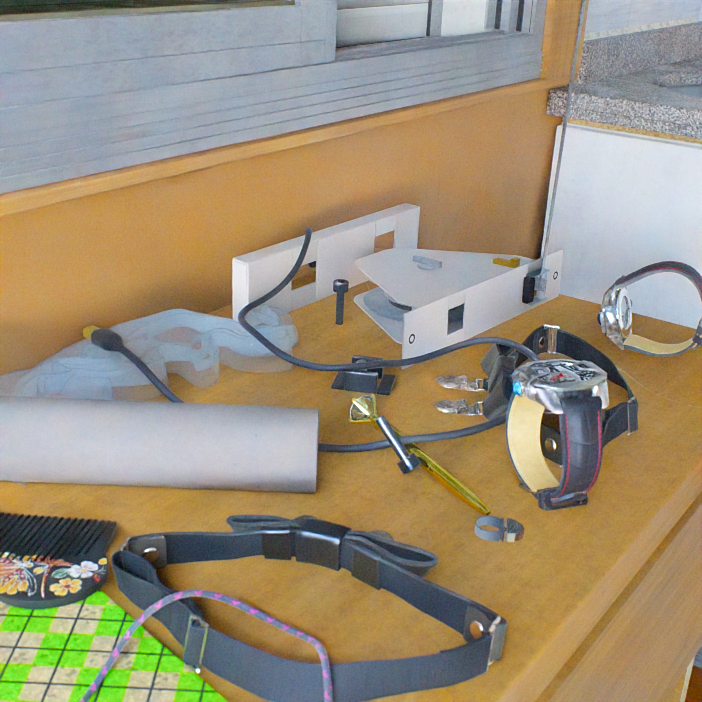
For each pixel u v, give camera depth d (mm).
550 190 1458
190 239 879
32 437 582
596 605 552
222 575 535
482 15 1363
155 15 784
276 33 904
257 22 880
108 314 823
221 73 861
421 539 574
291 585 529
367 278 881
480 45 1195
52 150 730
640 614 660
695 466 668
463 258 925
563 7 1328
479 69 1208
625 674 672
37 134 715
